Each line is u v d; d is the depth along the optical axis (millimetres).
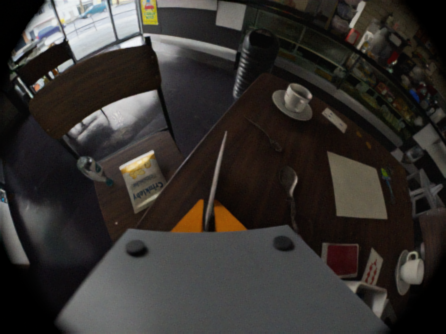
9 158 667
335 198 234
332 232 200
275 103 315
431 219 278
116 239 372
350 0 560
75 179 823
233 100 1482
